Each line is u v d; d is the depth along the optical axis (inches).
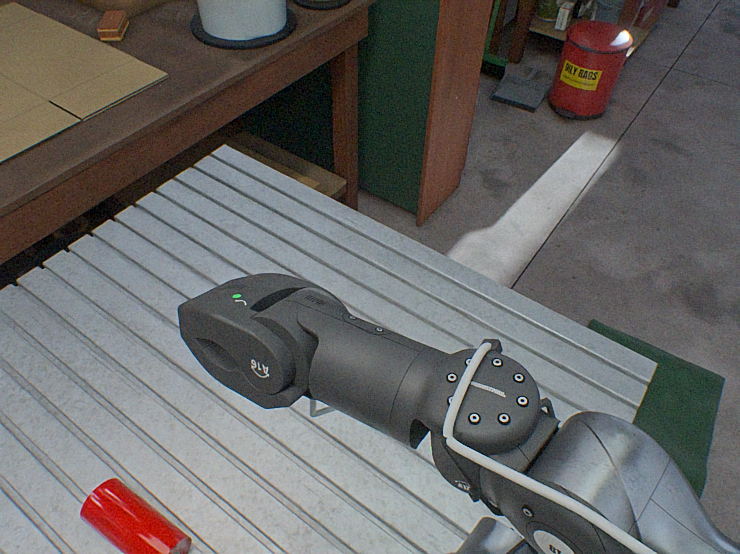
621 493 10.57
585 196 93.68
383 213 90.04
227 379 15.94
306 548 25.00
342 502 26.38
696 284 80.90
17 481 26.79
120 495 24.48
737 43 131.90
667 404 67.51
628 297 79.06
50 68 50.91
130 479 27.41
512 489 11.40
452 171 88.67
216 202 40.88
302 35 56.68
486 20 72.70
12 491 26.93
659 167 99.33
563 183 95.89
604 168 98.89
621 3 106.50
